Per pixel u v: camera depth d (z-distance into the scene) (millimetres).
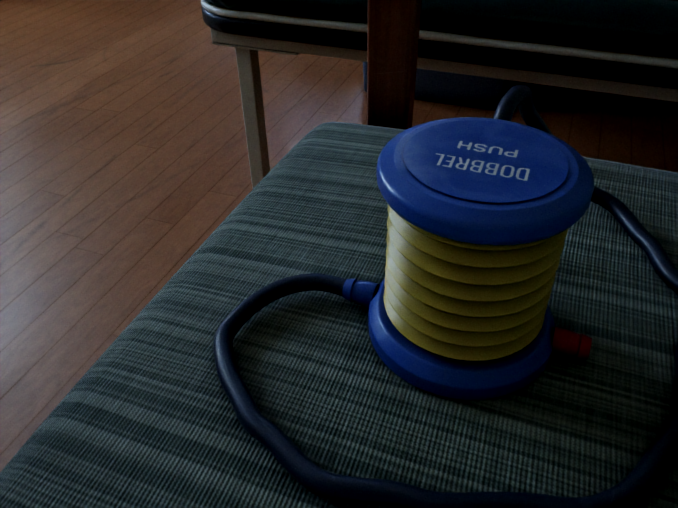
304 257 464
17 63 2040
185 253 1216
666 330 391
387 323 375
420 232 307
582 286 424
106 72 1965
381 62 635
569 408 346
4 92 1853
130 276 1163
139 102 1781
